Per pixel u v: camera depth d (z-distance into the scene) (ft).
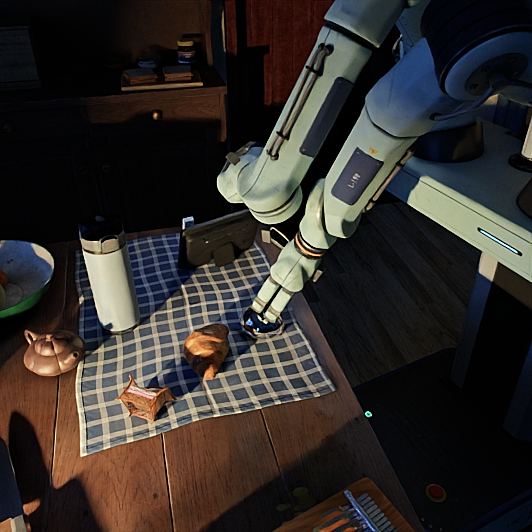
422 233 9.348
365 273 8.420
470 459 4.742
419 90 1.936
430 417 5.103
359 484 2.658
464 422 5.056
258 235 4.683
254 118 9.244
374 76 9.357
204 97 6.954
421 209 3.596
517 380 4.613
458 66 1.755
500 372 4.764
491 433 4.959
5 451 2.904
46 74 7.301
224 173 3.183
